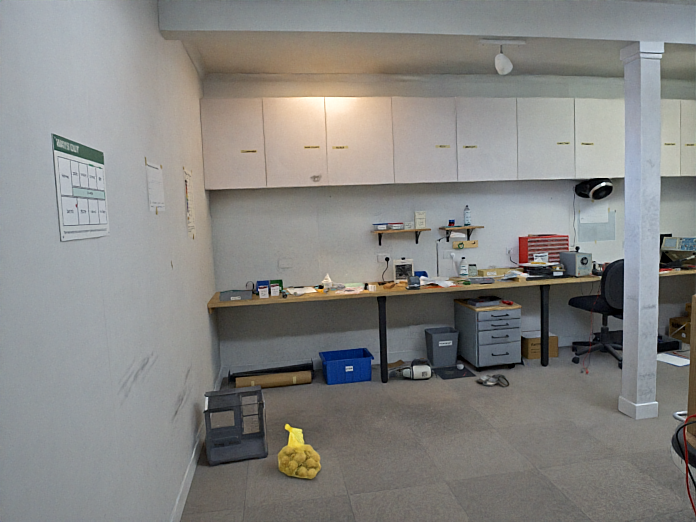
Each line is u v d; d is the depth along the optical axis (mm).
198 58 3503
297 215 4179
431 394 3608
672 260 4661
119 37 1714
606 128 4268
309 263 4230
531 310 4605
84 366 1261
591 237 4640
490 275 4354
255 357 4226
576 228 4607
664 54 3806
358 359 3917
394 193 4297
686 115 4390
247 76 3993
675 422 2934
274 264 4183
